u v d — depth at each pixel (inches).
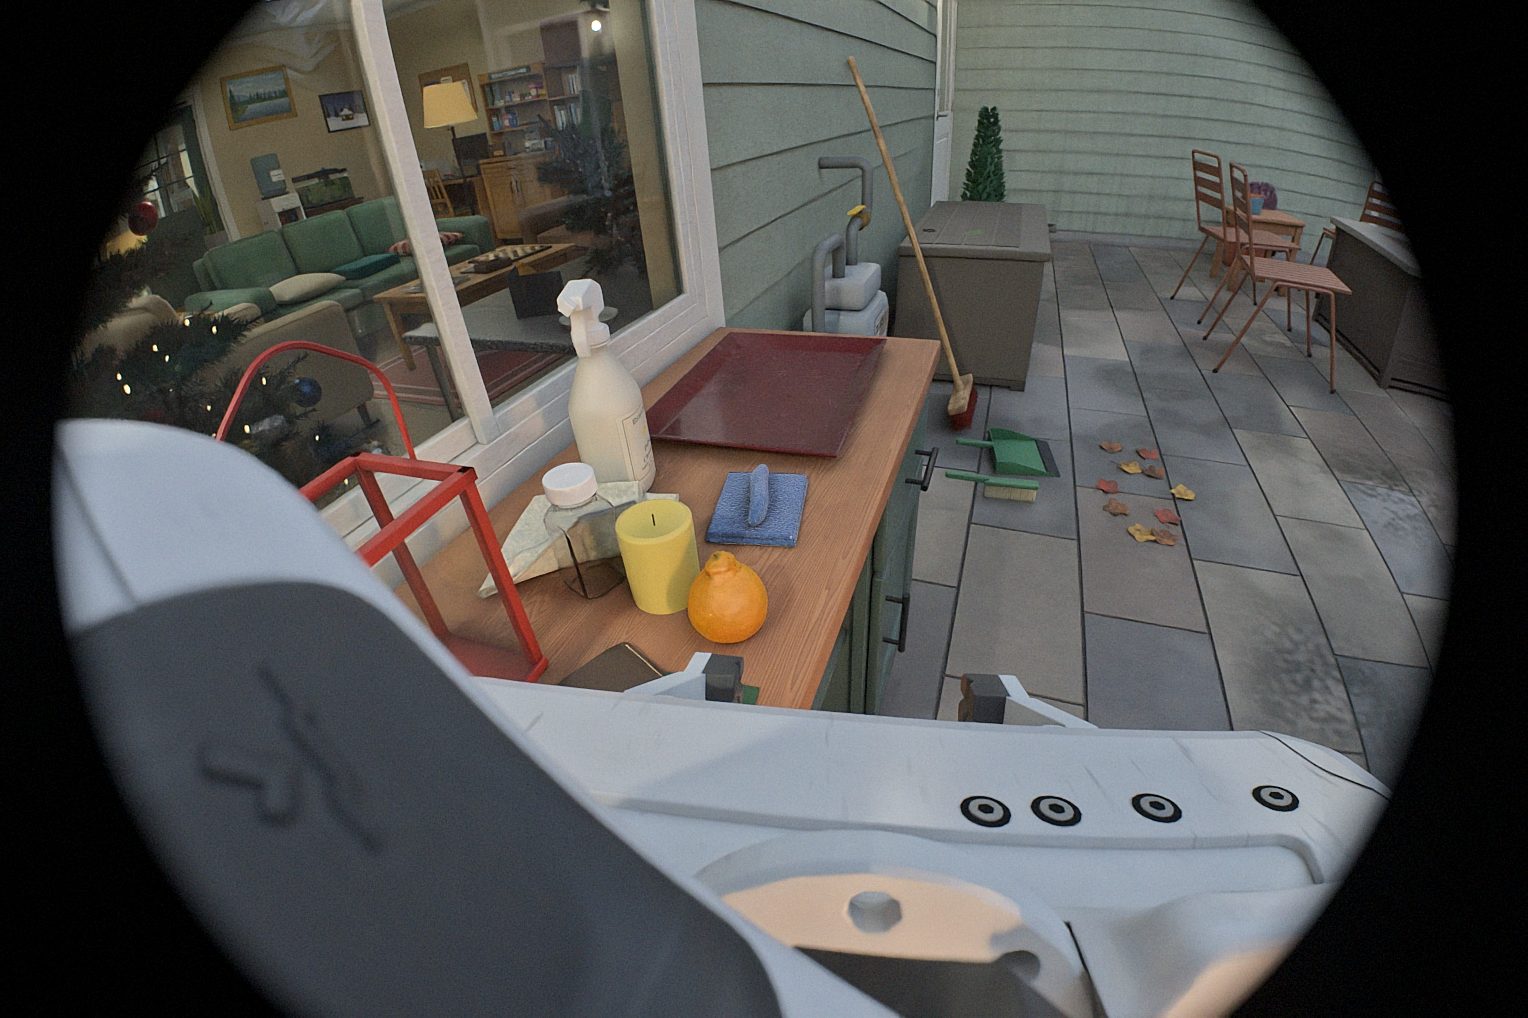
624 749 4.42
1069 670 52.45
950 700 51.04
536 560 23.32
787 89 56.92
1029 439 85.82
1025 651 54.72
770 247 58.97
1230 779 3.94
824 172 70.88
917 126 125.89
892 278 121.23
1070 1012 2.56
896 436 32.06
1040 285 89.48
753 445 30.74
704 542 25.62
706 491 28.92
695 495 28.70
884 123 95.83
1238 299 136.35
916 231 102.35
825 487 28.47
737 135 48.36
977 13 164.44
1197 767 4.12
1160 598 58.52
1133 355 109.78
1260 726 45.26
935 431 90.20
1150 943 2.38
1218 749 4.34
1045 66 165.62
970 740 4.61
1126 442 83.90
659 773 4.14
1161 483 74.96
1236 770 4.04
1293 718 45.30
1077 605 58.87
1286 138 149.09
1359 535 62.97
